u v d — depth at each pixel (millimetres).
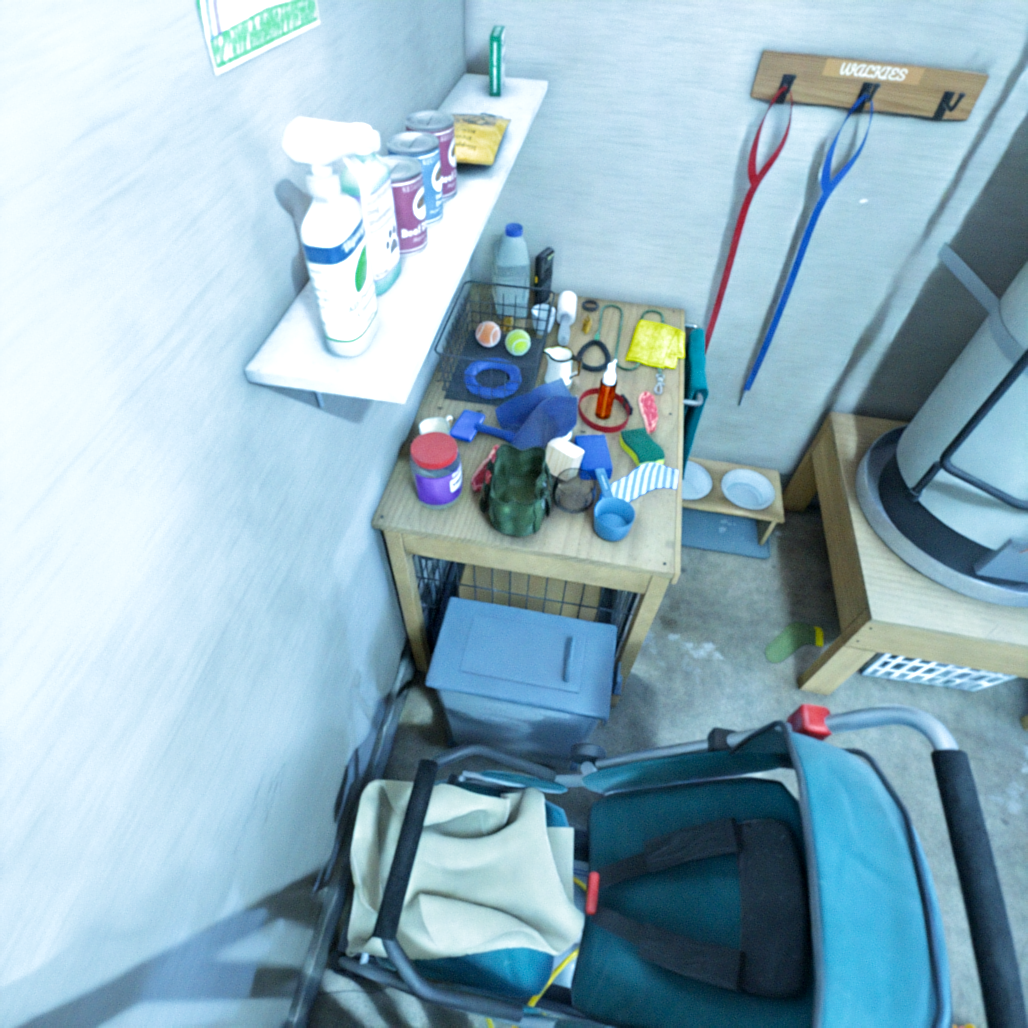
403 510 1306
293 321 783
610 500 1280
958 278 1455
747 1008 732
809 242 1589
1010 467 1321
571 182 1585
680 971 797
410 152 855
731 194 1535
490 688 1307
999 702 1838
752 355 1883
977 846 597
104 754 593
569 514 1309
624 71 1374
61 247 456
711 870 875
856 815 649
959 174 1404
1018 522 1379
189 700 725
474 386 1514
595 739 1744
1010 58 1219
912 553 1561
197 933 830
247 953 1006
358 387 710
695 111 1409
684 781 963
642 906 938
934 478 1491
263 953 1074
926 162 1399
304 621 1027
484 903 1005
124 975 678
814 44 1272
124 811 637
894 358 1799
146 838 682
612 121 1457
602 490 1287
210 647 752
